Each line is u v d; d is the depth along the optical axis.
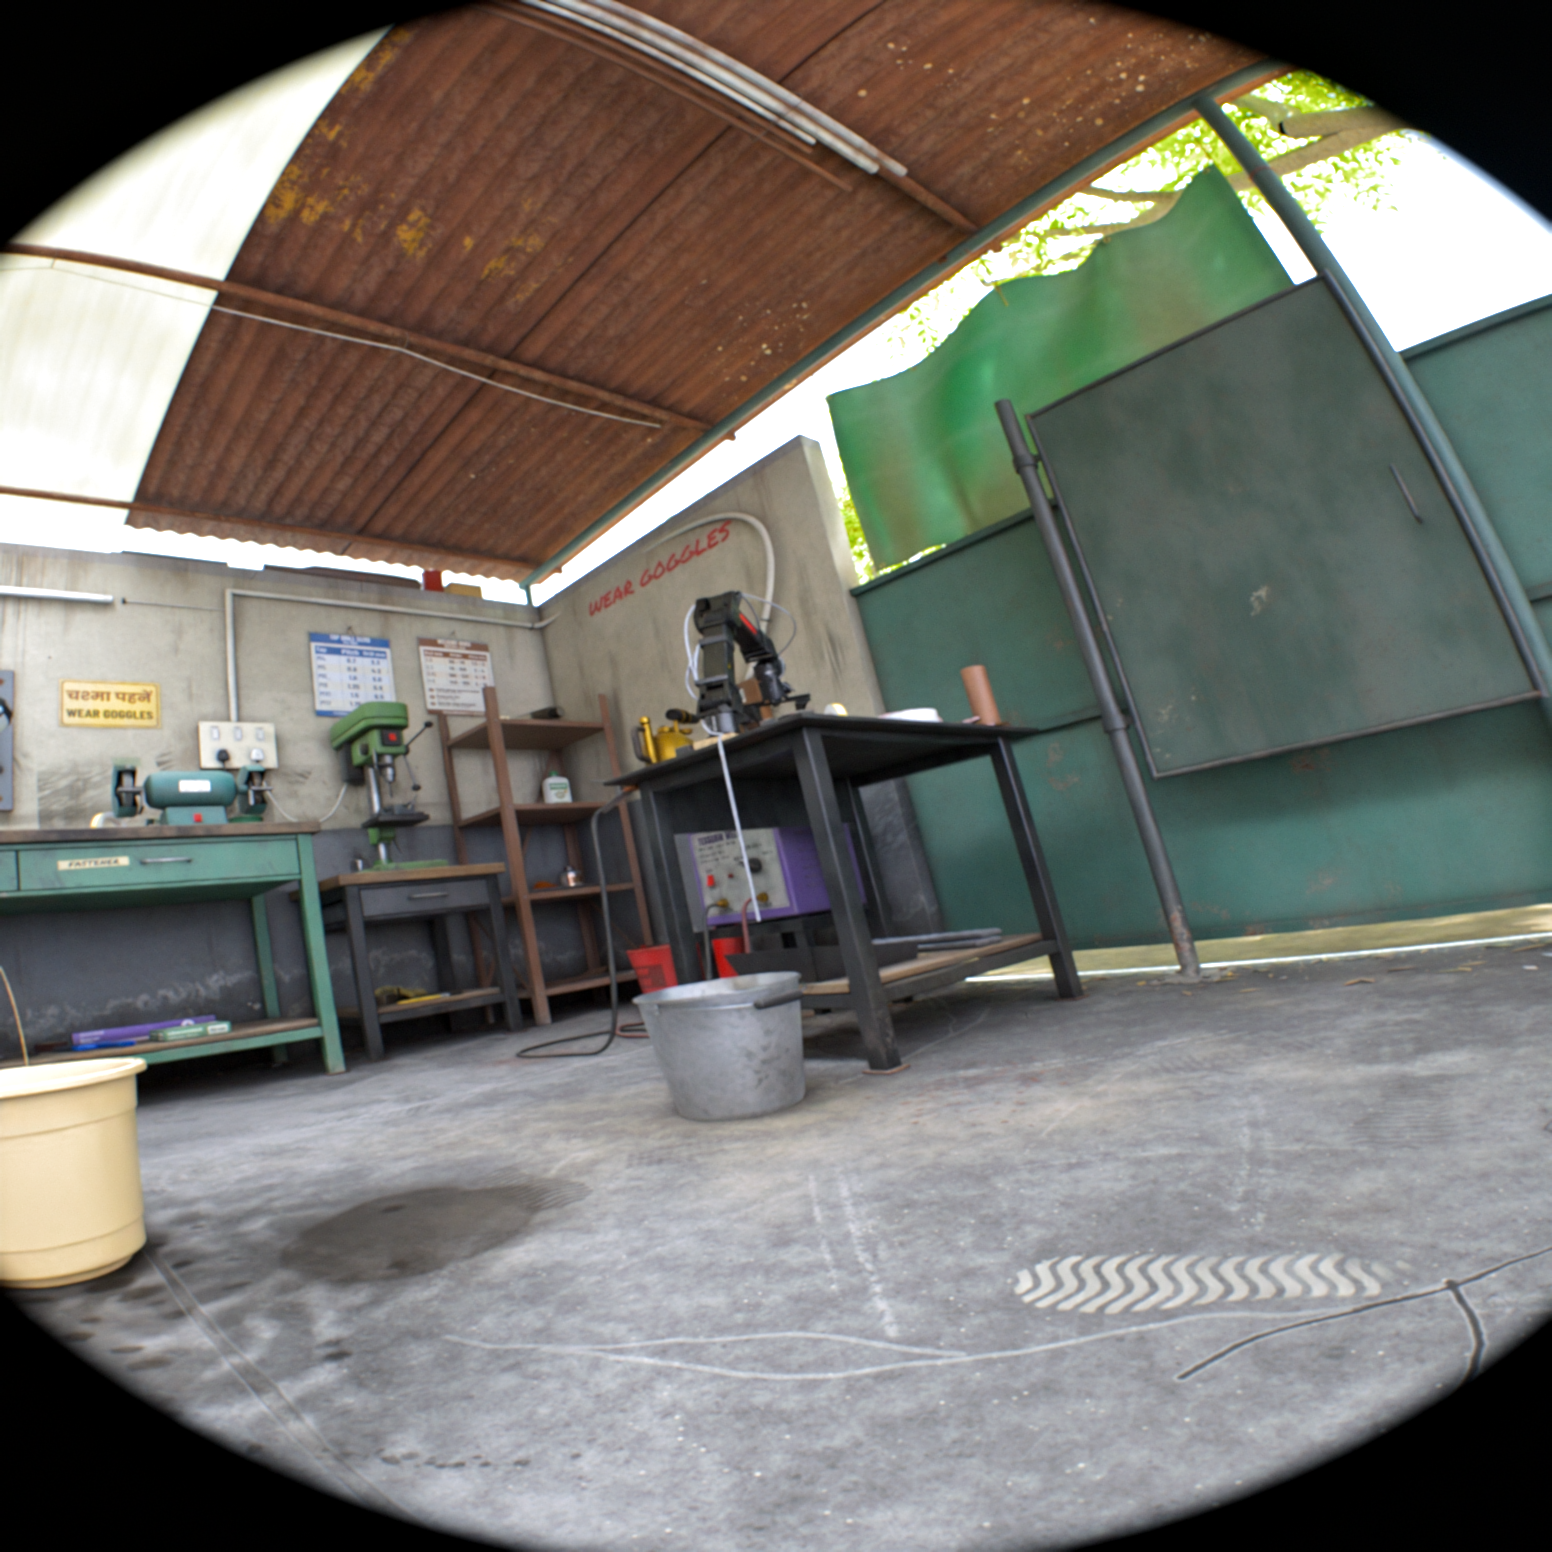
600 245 2.179
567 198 2.000
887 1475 0.372
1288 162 3.078
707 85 1.728
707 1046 1.217
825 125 1.756
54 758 2.506
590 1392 0.495
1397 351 1.635
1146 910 2.068
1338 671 1.649
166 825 2.118
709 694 1.679
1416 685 1.552
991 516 2.406
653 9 1.469
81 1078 0.771
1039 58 1.729
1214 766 1.815
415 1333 0.604
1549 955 1.324
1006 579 2.334
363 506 3.243
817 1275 0.646
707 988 1.453
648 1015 1.267
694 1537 0.329
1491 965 1.366
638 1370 0.520
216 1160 1.284
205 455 2.716
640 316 2.502
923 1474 0.369
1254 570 1.758
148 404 2.389
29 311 1.878
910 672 2.556
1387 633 1.585
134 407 2.372
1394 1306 0.440
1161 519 1.893
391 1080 2.002
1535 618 1.470
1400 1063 0.937
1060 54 1.711
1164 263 2.090
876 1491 0.359
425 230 2.011
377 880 2.560
